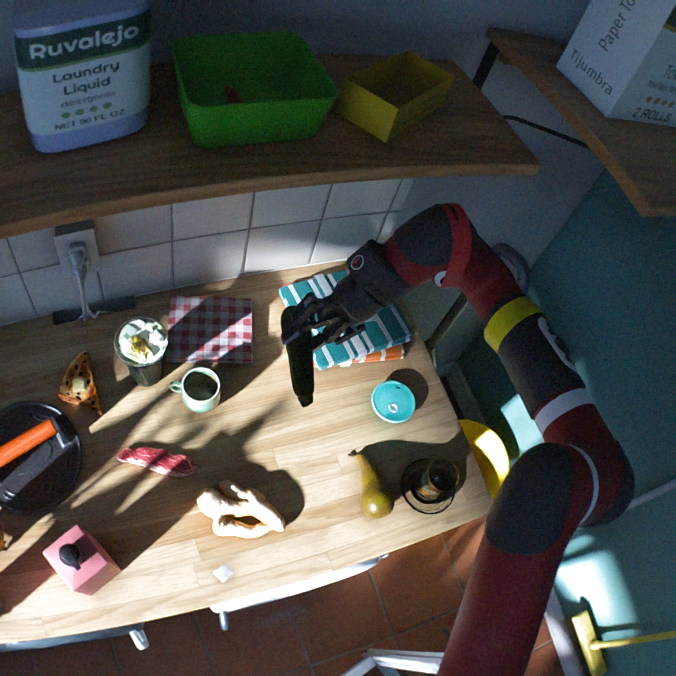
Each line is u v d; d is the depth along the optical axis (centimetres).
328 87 56.0
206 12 58.9
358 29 68.9
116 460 90.6
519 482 53.4
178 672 146.7
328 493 95.6
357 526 93.6
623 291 126.4
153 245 96.3
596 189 126.6
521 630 49.1
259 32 59.2
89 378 94.8
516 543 50.9
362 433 102.6
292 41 61.2
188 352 101.5
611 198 122.4
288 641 159.2
